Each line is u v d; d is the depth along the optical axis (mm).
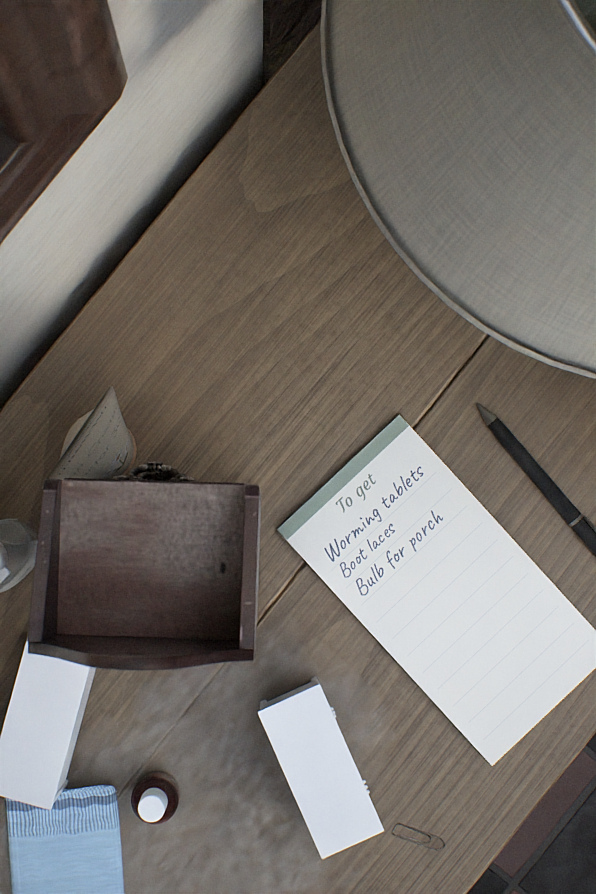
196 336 1084
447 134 688
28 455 1081
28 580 1078
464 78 657
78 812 1071
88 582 801
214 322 1084
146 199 1091
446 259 751
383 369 1084
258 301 1085
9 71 613
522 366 1085
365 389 1084
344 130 773
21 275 934
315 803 996
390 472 1075
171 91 936
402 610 1072
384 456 1075
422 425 1083
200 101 1022
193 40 896
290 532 1073
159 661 688
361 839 996
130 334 1084
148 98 901
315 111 1089
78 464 955
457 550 1074
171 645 754
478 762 1076
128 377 1083
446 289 771
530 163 652
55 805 1070
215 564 802
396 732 1077
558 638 1072
